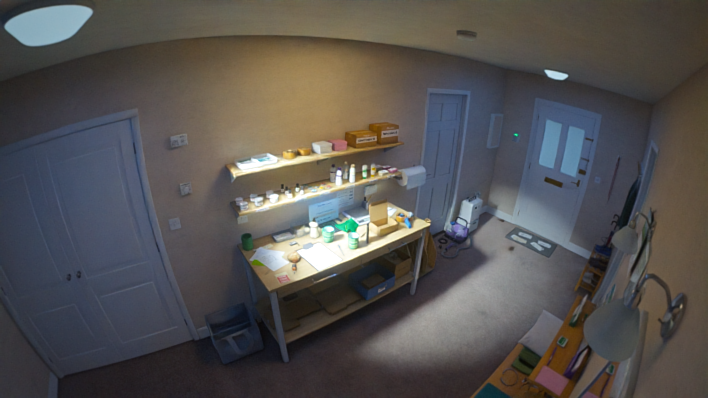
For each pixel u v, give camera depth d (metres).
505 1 0.698
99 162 1.457
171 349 2.163
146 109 1.565
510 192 4.605
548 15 0.710
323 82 2.326
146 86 1.511
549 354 1.175
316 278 2.129
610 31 0.612
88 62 1.182
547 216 4.131
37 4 0.284
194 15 0.959
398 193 3.379
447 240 4.169
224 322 2.311
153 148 1.683
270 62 1.994
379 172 2.819
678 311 0.302
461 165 4.041
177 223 1.949
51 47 0.669
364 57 2.472
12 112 0.892
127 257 1.761
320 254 2.269
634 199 2.238
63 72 1.082
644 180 1.997
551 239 4.125
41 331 1.286
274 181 2.371
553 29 0.870
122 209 1.656
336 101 2.468
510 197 4.623
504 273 3.436
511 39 1.349
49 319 1.339
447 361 2.292
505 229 4.478
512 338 2.464
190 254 2.096
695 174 0.458
